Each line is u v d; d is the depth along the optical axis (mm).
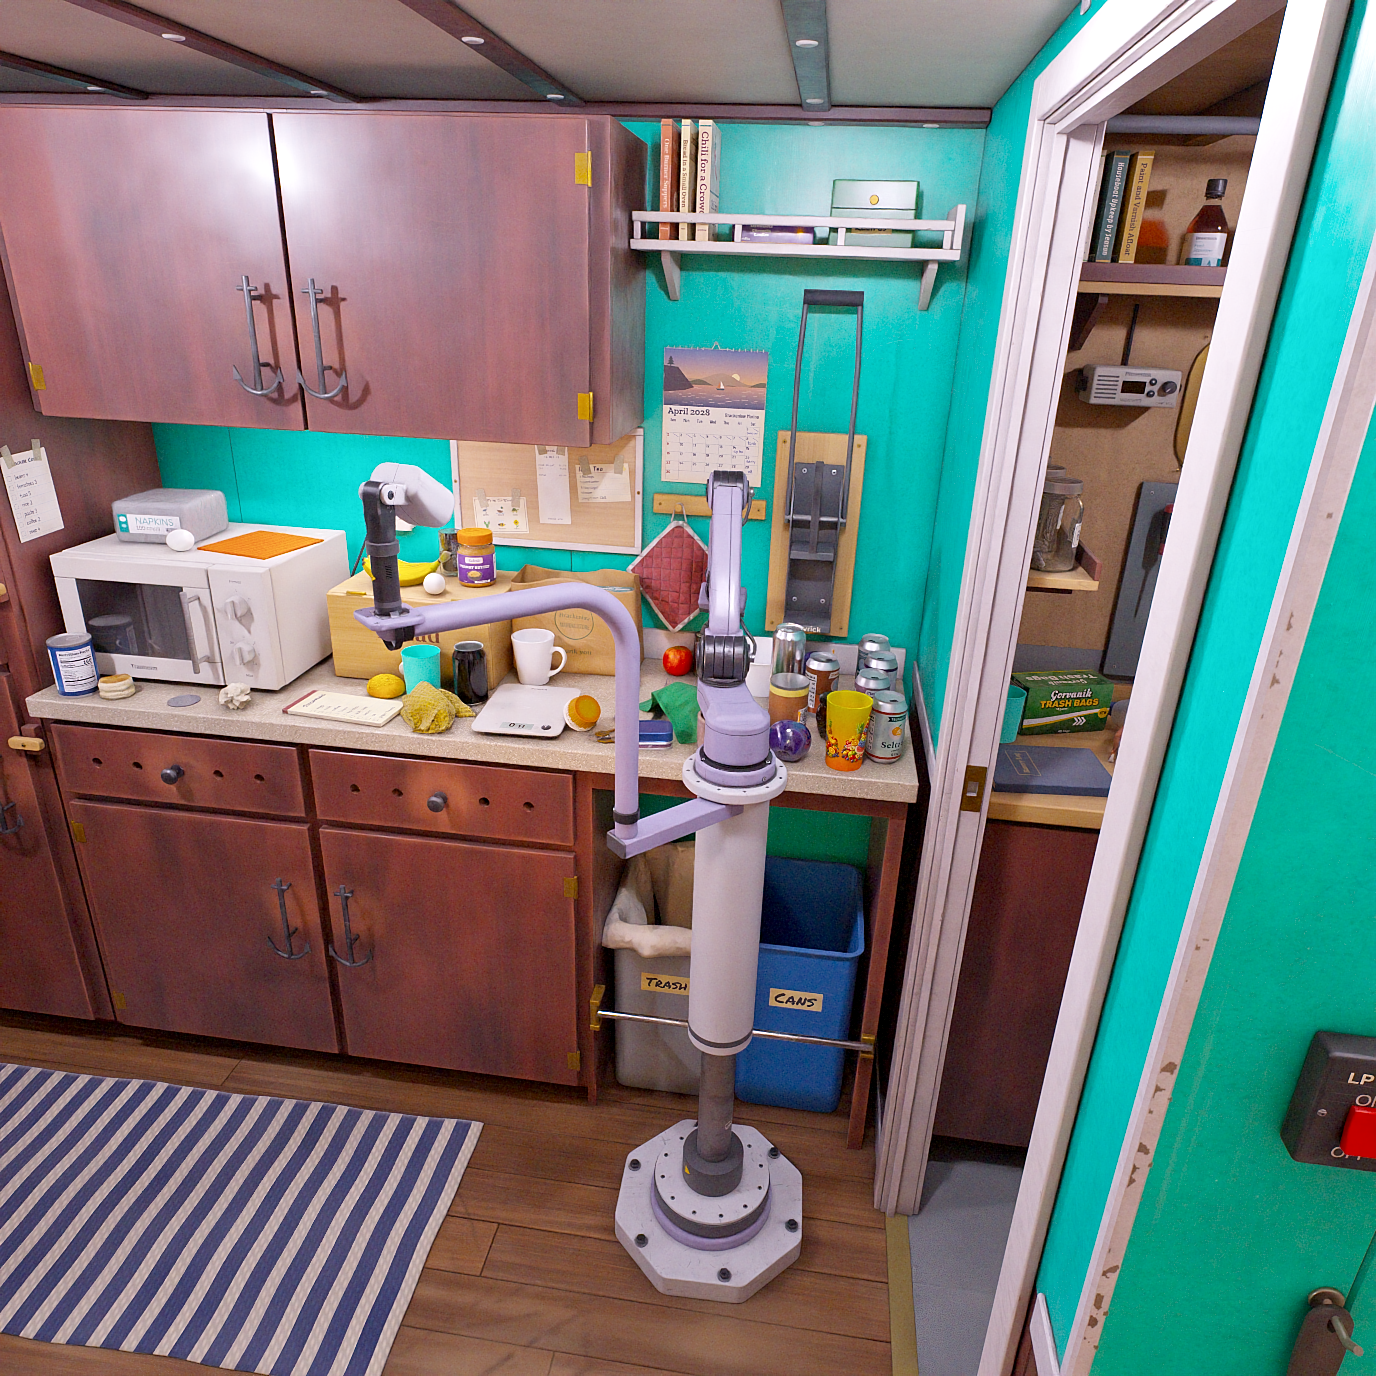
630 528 2068
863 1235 1848
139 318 1705
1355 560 463
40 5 1232
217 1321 1649
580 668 2061
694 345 1919
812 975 1977
